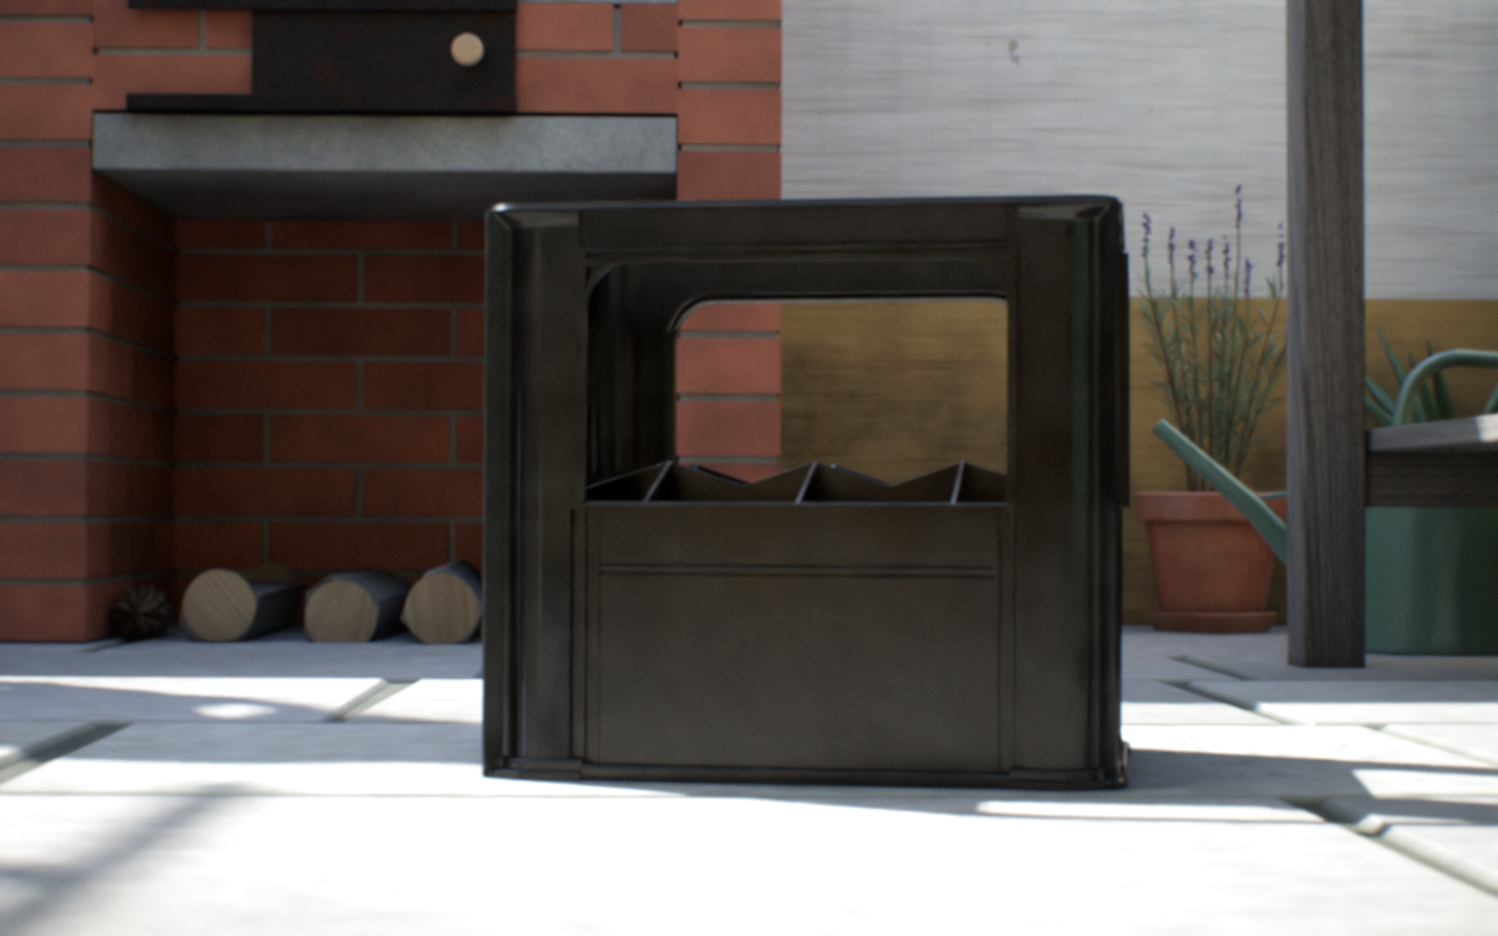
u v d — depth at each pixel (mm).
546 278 1320
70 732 1576
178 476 3052
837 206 1295
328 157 2614
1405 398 2564
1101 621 1274
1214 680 2133
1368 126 3185
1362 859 1013
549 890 924
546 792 1250
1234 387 2972
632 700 1309
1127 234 3172
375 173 2631
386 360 3068
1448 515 2478
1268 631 2987
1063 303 1276
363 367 3063
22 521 2598
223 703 1809
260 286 3061
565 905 888
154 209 2932
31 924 837
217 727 1610
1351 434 2287
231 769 1351
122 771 1335
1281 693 1960
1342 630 2282
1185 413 2977
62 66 2608
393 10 2605
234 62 2613
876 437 3153
